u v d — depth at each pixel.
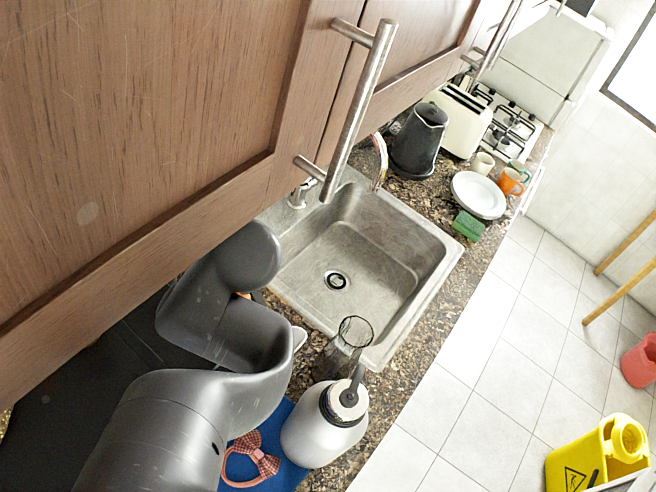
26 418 0.491
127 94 0.190
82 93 0.167
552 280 2.647
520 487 1.704
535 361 2.195
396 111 0.540
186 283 0.410
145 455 0.216
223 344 0.407
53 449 0.477
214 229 0.334
